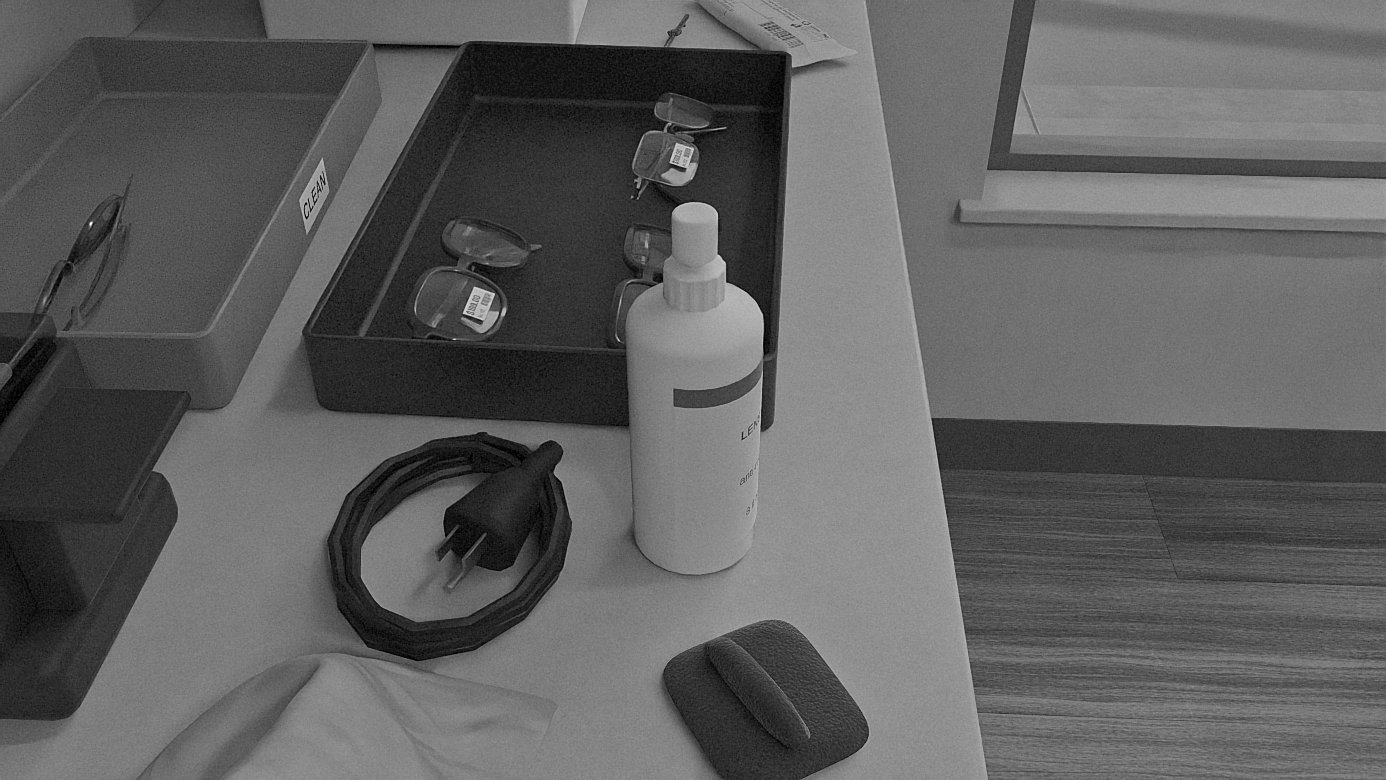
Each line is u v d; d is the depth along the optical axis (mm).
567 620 505
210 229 733
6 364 442
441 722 451
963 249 1710
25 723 466
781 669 474
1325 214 1632
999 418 1889
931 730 463
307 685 392
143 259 708
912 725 465
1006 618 1714
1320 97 2976
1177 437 1889
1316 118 2890
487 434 570
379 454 584
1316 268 1702
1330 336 1769
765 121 841
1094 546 1821
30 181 778
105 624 475
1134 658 1660
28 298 677
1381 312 1740
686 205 448
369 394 597
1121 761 1535
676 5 1010
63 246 719
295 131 830
